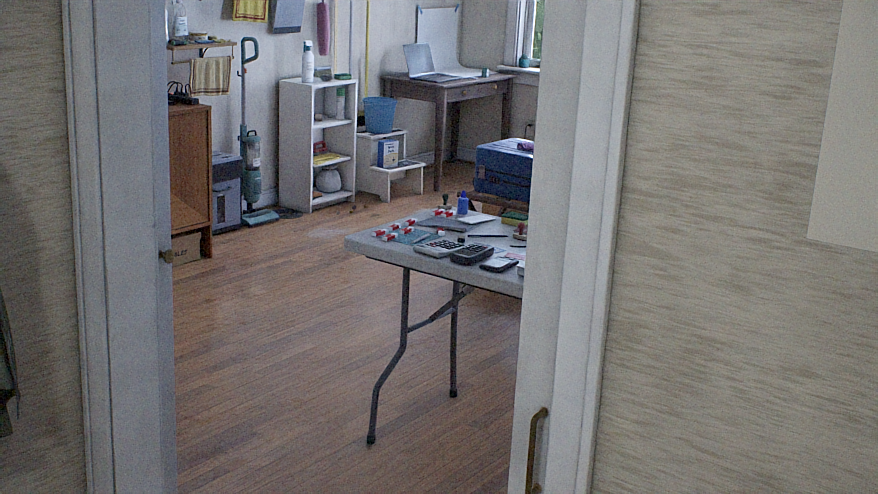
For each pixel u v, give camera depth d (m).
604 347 1.424
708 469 1.377
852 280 1.218
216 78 5.820
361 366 4.340
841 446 1.266
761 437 1.324
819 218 1.225
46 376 2.083
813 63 1.193
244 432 3.733
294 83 6.419
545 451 1.577
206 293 5.090
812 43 1.189
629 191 1.360
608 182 1.354
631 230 1.370
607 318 1.412
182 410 3.876
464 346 4.602
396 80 7.240
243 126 6.217
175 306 4.901
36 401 2.076
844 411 1.255
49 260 2.033
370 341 4.605
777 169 1.242
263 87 6.438
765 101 1.234
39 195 1.985
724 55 1.251
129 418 2.177
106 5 1.925
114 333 2.098
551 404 1.553
